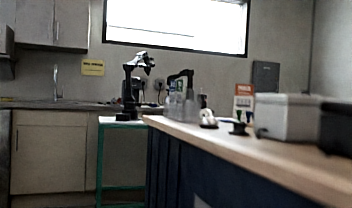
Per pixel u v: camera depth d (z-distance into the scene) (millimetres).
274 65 3715
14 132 2376
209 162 951
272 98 950
